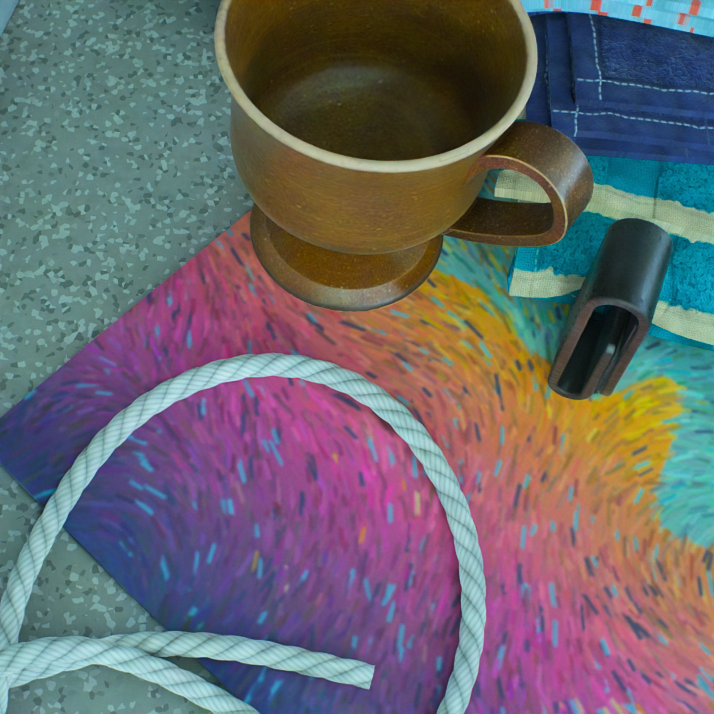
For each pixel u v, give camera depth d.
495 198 0.513
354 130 0.469
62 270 0.485
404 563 0.446
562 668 0.435
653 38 0.500
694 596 0.450
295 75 0.468
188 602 0.434
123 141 0.512
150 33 0.536
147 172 0.507
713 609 0.448
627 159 0.487
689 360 0.490
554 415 0.475
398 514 0.454
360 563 0.445
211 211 0.502
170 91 0.524
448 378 0.478
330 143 0.465
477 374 0.479
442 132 0.468
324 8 0.448
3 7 0.491
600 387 0.465
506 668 0.433
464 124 0.463
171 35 0.537
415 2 0.445
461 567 0.442
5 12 0.492
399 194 0.407
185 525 0.445
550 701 0.429
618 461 0.469
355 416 0.468
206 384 0.463
